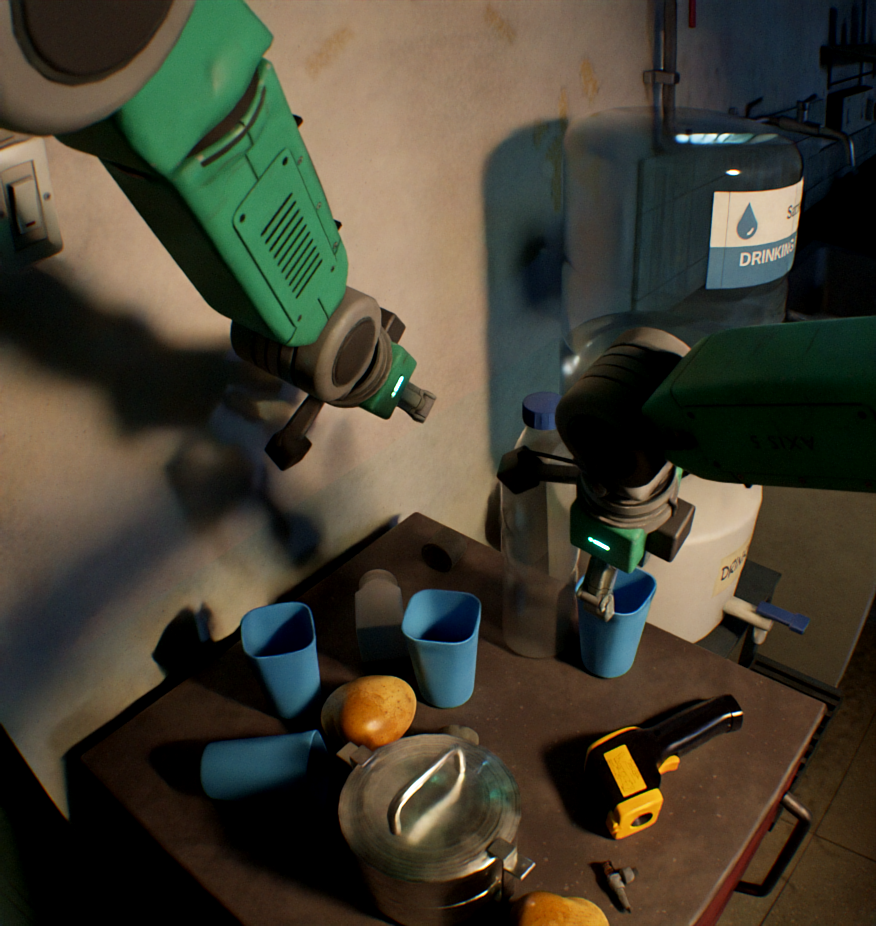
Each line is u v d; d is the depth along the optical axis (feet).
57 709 2.273
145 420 2.239
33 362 1.891
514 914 1.677
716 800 2.070
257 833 2.044
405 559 2.988
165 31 0.702
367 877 1.728
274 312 1.347
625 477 1.568
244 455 2.591
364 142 2.518
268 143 1.083
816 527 4.255
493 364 3.536
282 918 1.823
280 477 2.755
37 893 3.089
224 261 1.156
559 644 2.609
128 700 2.507
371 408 1.935
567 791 2.140
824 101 6.070
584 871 1.923
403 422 3.184
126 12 0.625
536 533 4.409
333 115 2.377
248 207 1.116
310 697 2.332
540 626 2.681
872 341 1.093
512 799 1.770
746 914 4.220
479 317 3.339
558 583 2.849
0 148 1.575
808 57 5.575
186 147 0.908
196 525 2.523
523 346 3.675
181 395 2.313
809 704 2.316
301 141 1.163
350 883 1.918
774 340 1.262
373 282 2.786
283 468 2.003
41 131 0.631
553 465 1.904
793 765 2.141
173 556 2.486
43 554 2.090
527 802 2.118
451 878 1.607
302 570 3.005
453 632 2.440
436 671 2.283
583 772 2.190
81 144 0.896
